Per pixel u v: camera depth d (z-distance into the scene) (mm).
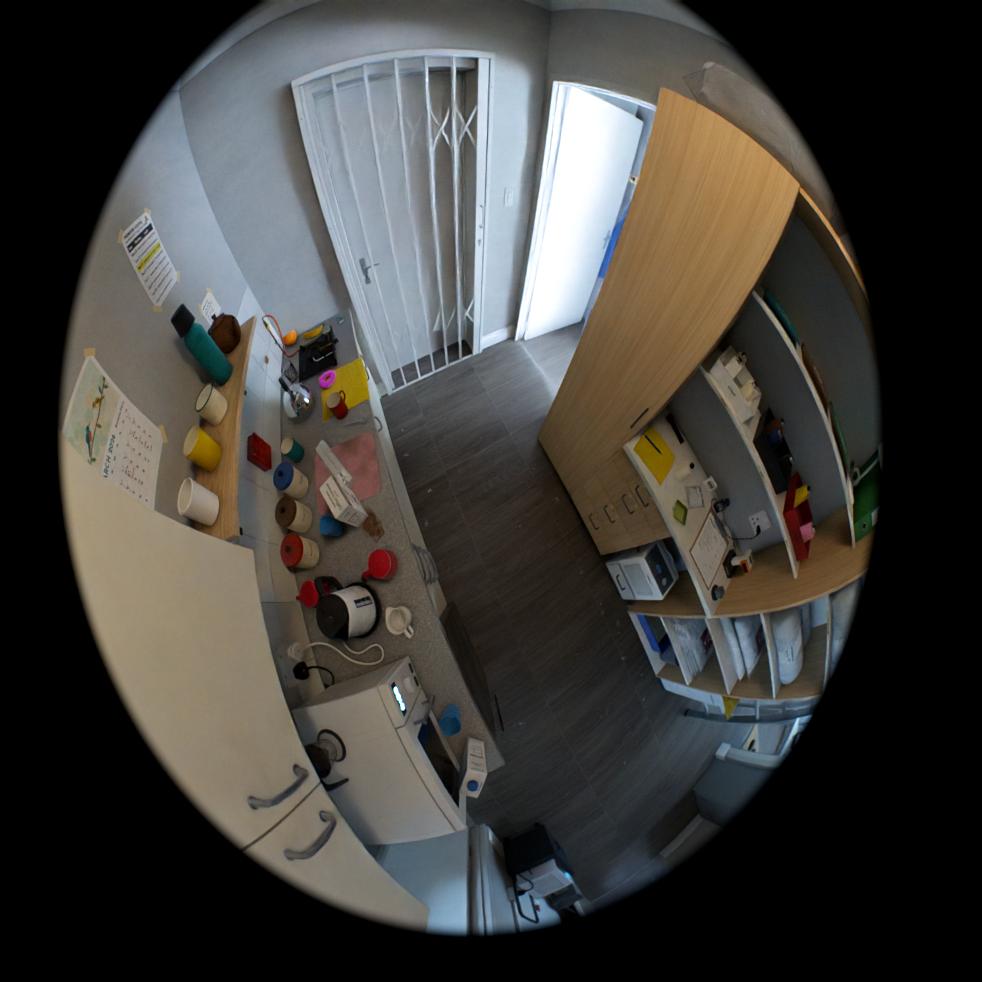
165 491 297
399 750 378
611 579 1561
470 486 1884
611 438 1152
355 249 1358
